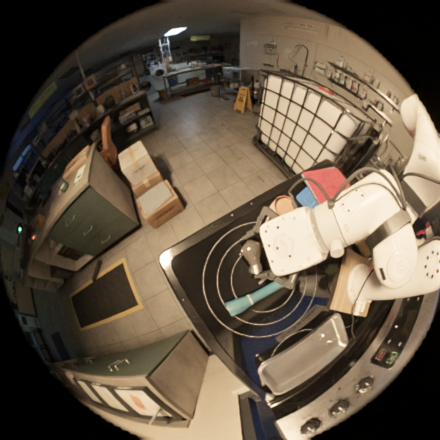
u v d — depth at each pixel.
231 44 3.931
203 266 0.320
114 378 0.209
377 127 0.866
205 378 0.546
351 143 0.772
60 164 1.188
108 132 1.115
